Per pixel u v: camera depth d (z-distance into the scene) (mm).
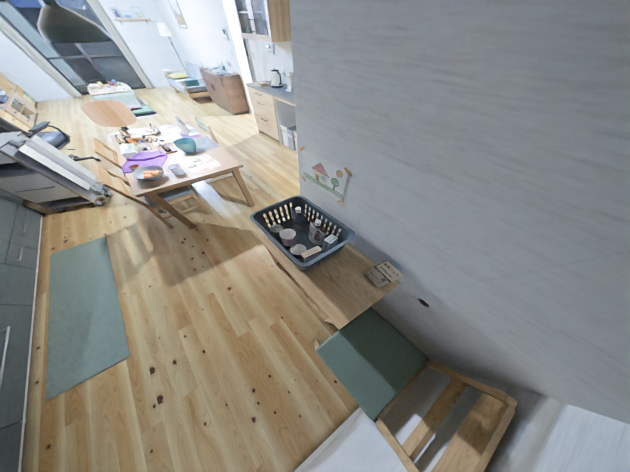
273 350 1234
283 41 2092
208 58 4128
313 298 746
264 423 1013
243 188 1864
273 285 1531
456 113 307
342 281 794
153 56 5181
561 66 211
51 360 1191
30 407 1050
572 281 329
